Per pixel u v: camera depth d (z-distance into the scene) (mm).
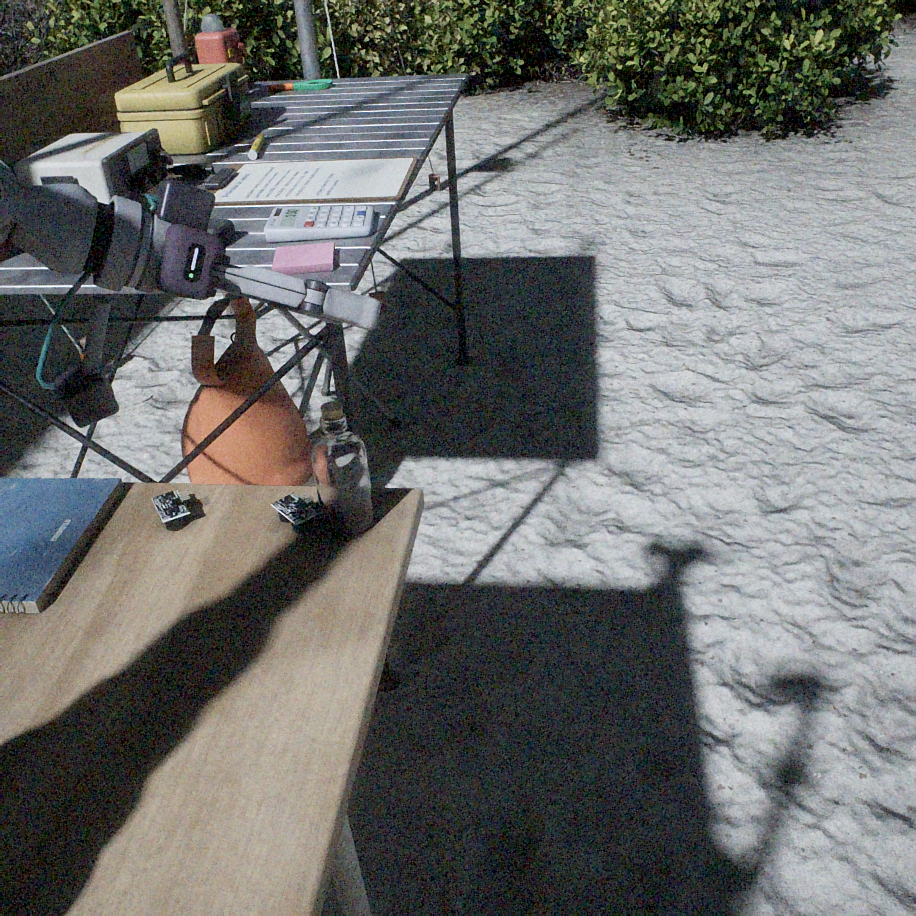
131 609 619
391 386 2436
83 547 679
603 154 4233
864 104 4747
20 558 656
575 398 2323
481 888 1222
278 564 651
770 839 1256
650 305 2778
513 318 2756
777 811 1294
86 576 652
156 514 712
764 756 1373
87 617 615
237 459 1653
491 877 1234
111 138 1406
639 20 4200
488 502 1964
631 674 1527
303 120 1853
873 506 1874
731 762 1368
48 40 5153
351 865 753
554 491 1985
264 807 480
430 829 1302
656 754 1388
